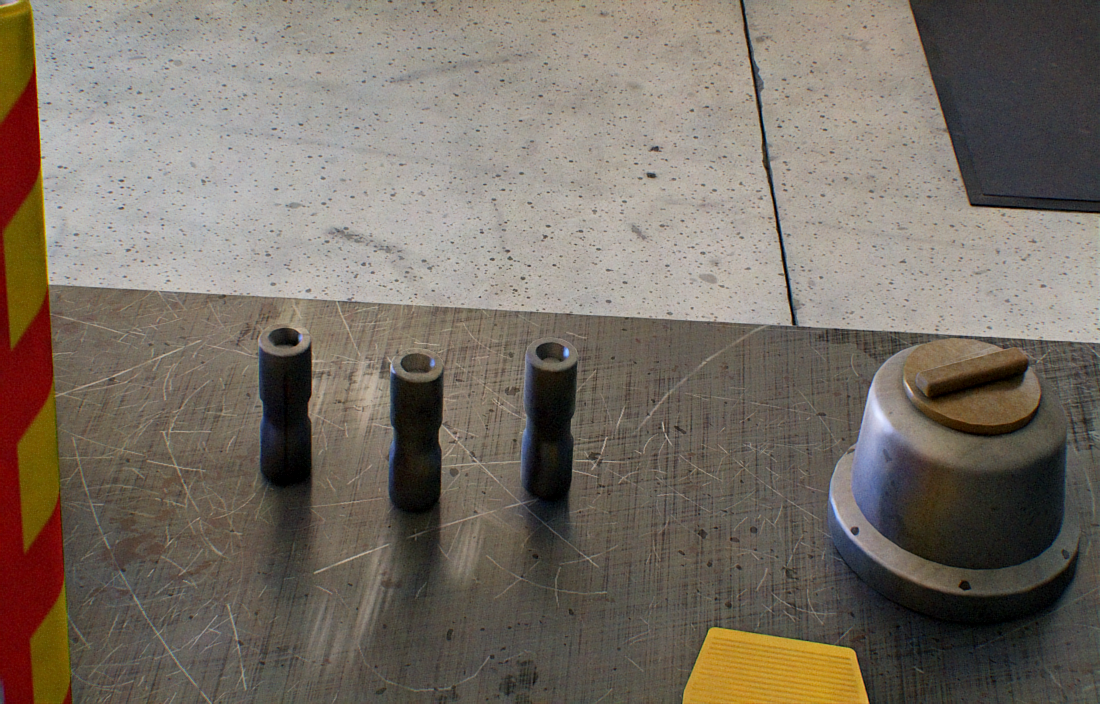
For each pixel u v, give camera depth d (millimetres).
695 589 875
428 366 891
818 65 3398
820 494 930
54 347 979
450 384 976
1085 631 870
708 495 924
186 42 3324
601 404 971
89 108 3144
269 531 887
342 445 935
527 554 886
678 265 2910
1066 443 882
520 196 3026
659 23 3479
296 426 904
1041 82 3388
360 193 3005
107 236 2877
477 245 2918
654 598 869
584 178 3076
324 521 894
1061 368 1017
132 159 3038
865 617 868
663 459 942
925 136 3238
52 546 522
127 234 2884
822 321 2825
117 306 1008
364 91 3237
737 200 3055
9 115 476
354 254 2880
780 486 932
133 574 861
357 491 911
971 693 837
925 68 3413
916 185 3120
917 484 864
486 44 3383
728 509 917
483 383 978
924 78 3386
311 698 812
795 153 3172
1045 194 3112
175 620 841
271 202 2971
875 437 880
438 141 3133
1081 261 2984
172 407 949
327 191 3003
